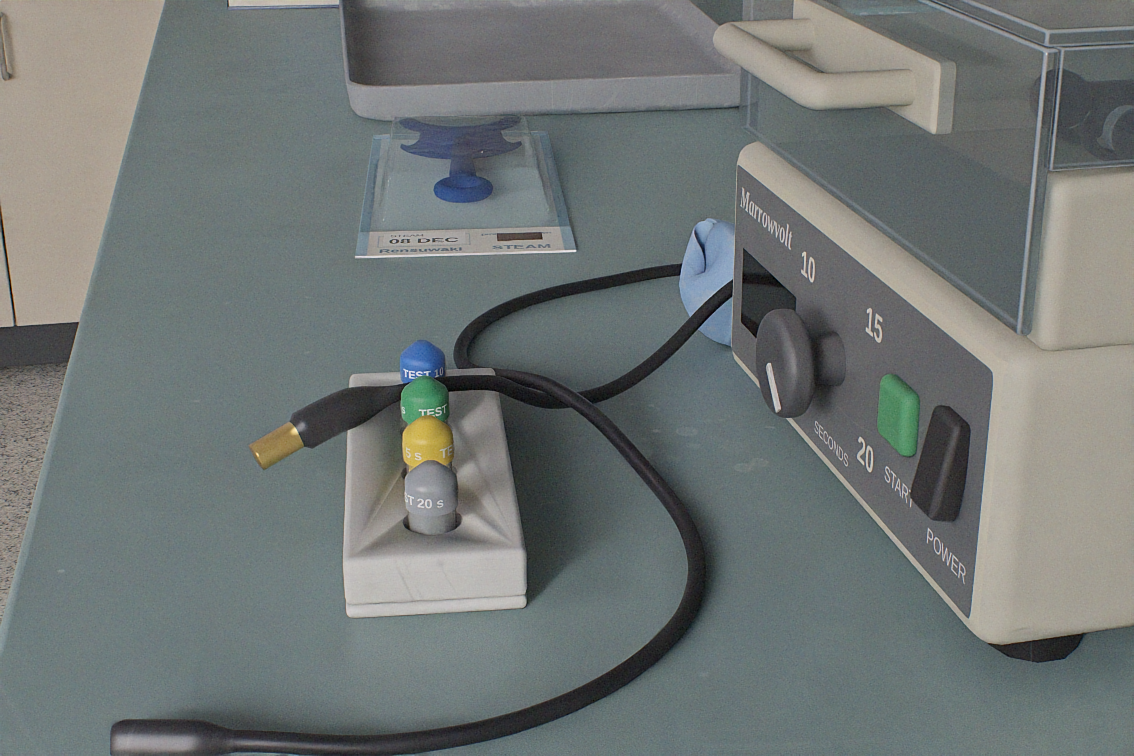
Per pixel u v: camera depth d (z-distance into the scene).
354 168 0.858
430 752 0.388
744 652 0.428
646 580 0.462
